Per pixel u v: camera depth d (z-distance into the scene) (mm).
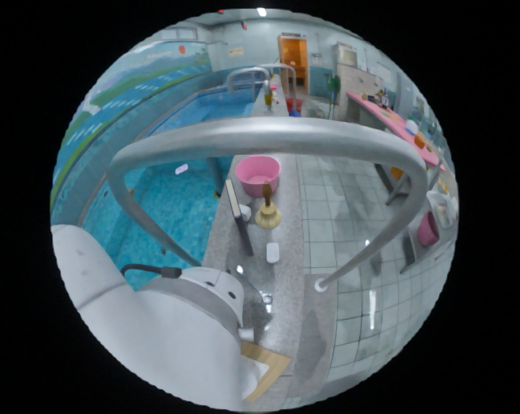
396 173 1087
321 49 2198
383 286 805
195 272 118
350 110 1953
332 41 1786
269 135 124
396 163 114
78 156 589
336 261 1009
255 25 1768
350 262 424
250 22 1652
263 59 2848
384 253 956
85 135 600
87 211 757
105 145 913
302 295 361
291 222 495
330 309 666
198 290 76
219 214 543
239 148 136
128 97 976
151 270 82
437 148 1328
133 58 626
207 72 2576
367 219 1165
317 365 465
